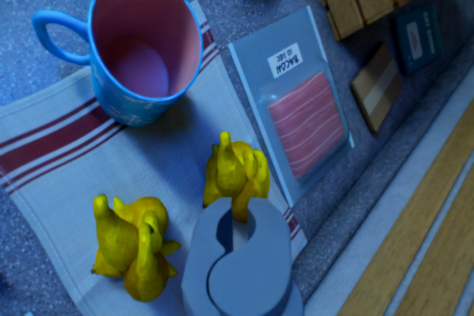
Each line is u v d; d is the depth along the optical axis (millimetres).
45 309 276
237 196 322
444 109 588
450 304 273
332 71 506
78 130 295
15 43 272
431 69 693
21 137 270
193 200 358
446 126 533
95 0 199
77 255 289
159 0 248
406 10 643
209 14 382
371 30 571
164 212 290
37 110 276
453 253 313
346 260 399
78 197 292
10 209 265
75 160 292
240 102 398
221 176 299
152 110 245
